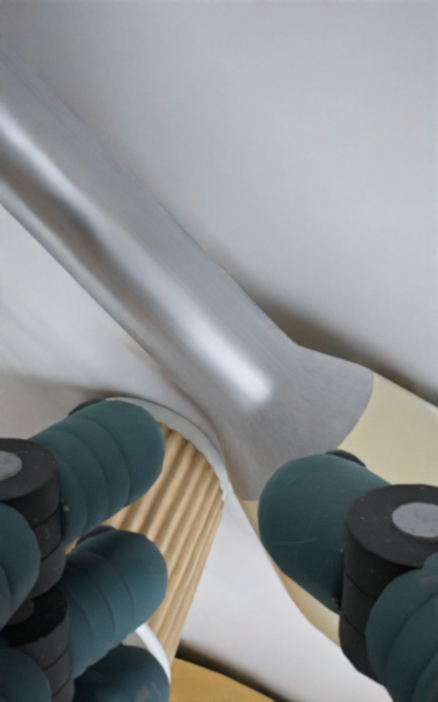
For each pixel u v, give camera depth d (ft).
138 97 0.777
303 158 0.761
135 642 0.948
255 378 0.734
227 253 0.834
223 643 1.144
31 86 0.684
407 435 0.744
